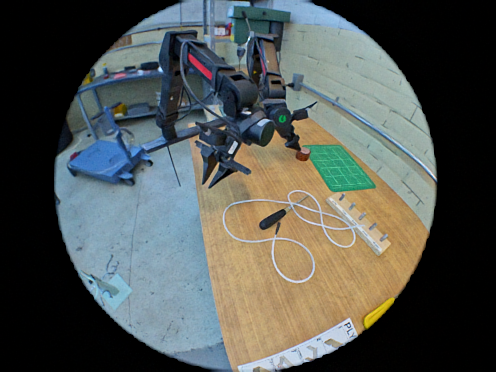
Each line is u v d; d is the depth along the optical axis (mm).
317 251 428
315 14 749
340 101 785
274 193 565
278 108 510
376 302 331
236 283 366
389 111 566
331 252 426
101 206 1512
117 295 995
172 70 430
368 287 360
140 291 1045
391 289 349
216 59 360
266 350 275
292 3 874
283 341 288
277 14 875
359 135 725
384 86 556
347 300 342
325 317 318
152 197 1636
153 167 1951
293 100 1166
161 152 2166
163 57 405
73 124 2547
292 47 1029
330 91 830
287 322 313
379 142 638
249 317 319
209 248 421
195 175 607
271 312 327
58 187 1626
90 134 2413
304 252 425
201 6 2049
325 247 436
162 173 1886
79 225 1338
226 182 590
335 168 675
